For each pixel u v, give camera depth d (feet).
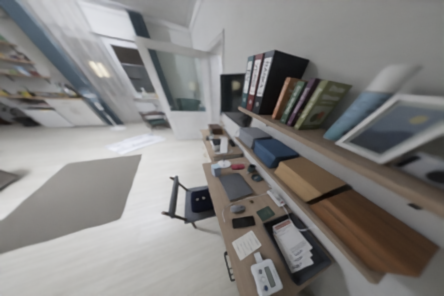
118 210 4.237
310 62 1.608
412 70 0.753
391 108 0.867
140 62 8.965
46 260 3.017
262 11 2.137
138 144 7.951
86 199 4.476
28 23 5.800
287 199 2.853
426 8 0.826
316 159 1.886
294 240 2.220
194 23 6.814
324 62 1.460
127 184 5.251
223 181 3.284
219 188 3.134
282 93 1.547
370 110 0.968
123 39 7.874
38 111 7.954
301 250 2.092
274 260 1.949
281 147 2.209
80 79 7.780
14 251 3.093
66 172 5.469
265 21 2.131
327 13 1.318
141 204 4.562
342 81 1.346
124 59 8.570
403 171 0.845
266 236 2.249
